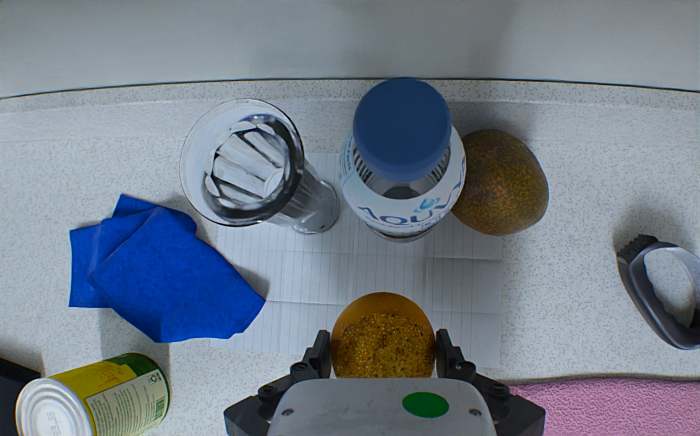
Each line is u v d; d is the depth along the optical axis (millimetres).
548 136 313
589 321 304
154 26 208
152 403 304
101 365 288
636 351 297
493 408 194
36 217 368
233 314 319
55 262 360
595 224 313
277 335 329
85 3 183
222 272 334
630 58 214
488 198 248
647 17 174
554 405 295
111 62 249
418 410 160
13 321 359
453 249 322
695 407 281
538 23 192
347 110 281
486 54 227
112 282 309
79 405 238
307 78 271
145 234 319
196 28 211
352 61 245
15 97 296
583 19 184
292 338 327
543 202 264
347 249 331
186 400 331
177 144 359
